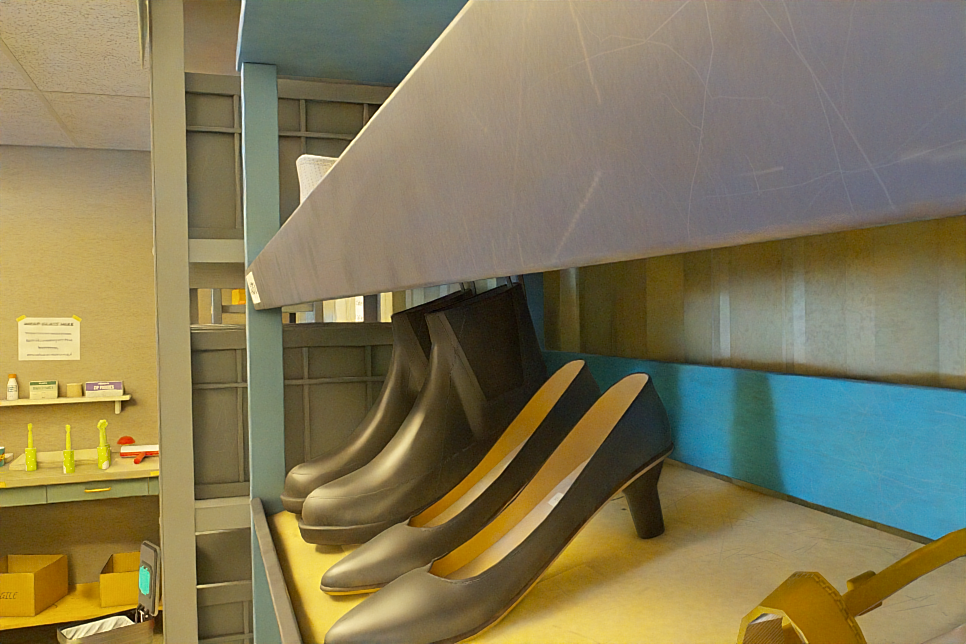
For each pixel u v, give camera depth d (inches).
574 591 20.51
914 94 2.27
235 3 38.96
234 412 40.06
